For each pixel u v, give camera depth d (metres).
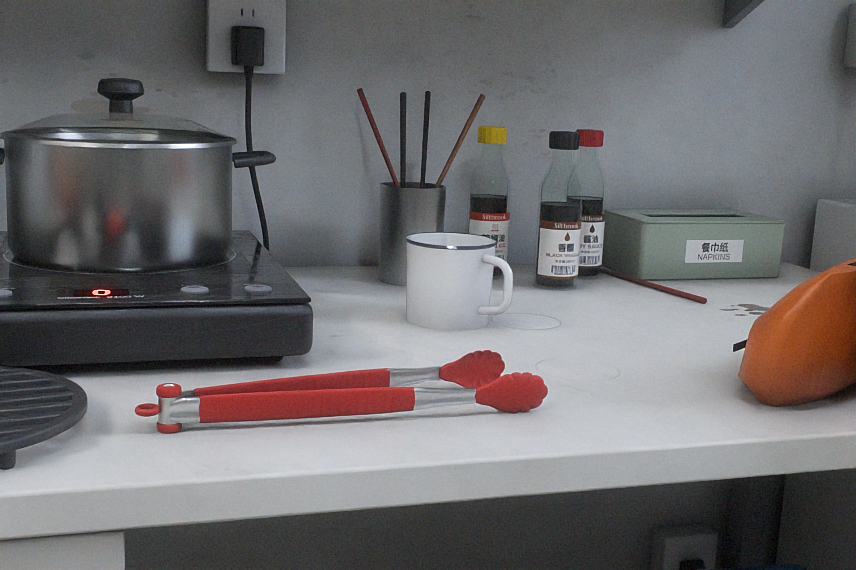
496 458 0.655
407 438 0.682
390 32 1.246
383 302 1.085
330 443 0.666
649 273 1.265
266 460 0.633
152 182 0.877
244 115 1.215
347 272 1.240
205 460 0.629
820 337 0.756
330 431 0.689
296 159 1.243
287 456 0.641
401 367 0.847
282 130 1.231
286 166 1.241
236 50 1.153
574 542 1.464
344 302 1.077
